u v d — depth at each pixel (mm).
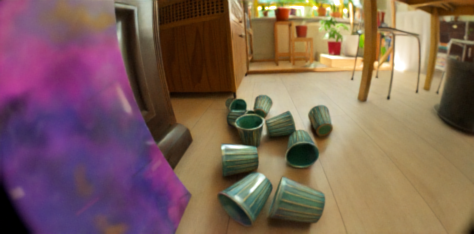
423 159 173
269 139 460
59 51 62
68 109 70
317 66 1572
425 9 417
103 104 121
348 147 351
